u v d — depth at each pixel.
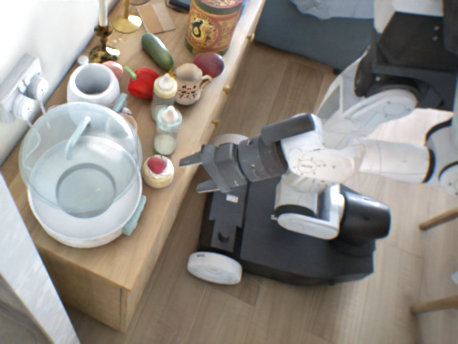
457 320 1.716
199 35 1.271
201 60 1.252
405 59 0.894
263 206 1.766
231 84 1.930
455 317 1.722
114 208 1.010
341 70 2.323
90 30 1.344
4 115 0.995
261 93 2.286
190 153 1.158
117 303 1.195
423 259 1.841
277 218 1.654
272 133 0.860
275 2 2.157
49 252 1.028
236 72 1.943
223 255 1.672
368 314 1.719
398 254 1.850
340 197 1.614
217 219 1.708
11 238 0.441
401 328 1.695
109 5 1.412
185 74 1.233
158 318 1.692
